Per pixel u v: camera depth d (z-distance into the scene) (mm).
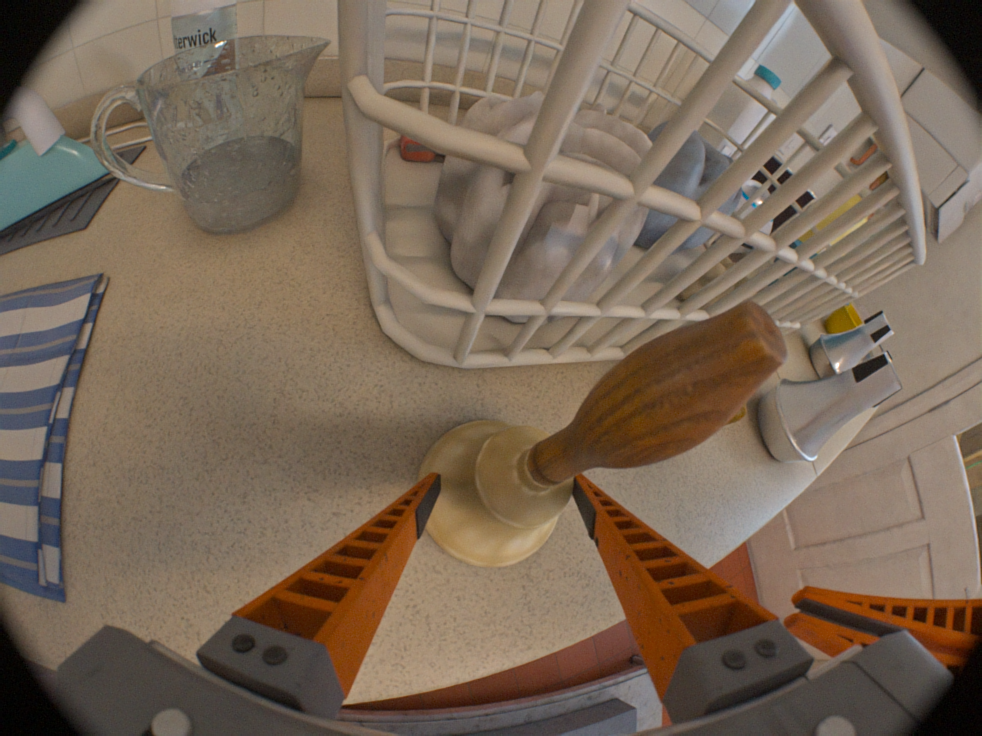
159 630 84
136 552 97
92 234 153
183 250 180
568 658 860
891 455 683
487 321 226
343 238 228
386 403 183
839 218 108
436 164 303
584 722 590
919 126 276
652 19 221
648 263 128
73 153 121
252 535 128
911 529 551
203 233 192
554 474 104
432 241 247
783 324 254
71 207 147
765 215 100
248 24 208
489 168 156
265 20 214
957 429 439
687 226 106
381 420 178
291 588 58
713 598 52
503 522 124
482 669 130
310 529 140
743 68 353
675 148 70
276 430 156
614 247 180
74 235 144
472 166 186
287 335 182
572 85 53
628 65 370
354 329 198
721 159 256
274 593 53
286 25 231
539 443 116
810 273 152
